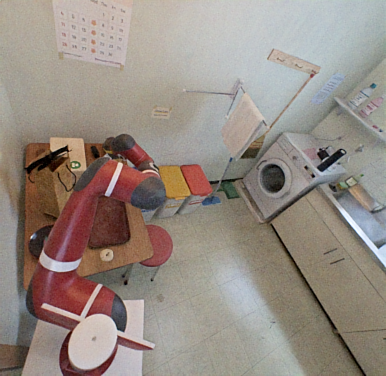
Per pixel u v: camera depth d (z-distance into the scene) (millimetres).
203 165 2194
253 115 1289
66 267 576
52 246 555
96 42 961
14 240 859
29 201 1013
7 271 737
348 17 1370
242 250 2174
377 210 1935
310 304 2083
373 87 1844
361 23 1451
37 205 1016
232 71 1373
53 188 831
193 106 1494
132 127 1443
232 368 1505
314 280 2078
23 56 906
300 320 1936
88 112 1229
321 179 2003
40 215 994
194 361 1446
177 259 1852
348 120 2150
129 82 1175
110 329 396
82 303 583
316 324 1973
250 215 2533
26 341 884
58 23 860
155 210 1840
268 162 2314
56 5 816
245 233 2330
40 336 783
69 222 546
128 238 1074
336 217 1852
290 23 1249
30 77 978
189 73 1269
